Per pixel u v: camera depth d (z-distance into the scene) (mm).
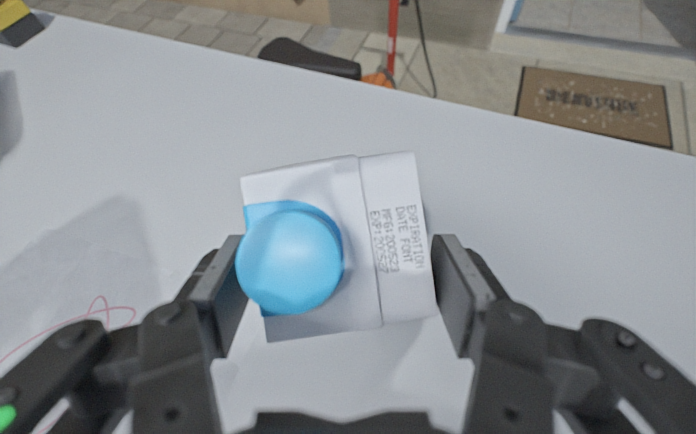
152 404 52
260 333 299
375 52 1787
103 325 74
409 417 57
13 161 445
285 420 57
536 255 314
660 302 283
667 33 1658
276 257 93
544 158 372
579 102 1455
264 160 407
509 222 335
